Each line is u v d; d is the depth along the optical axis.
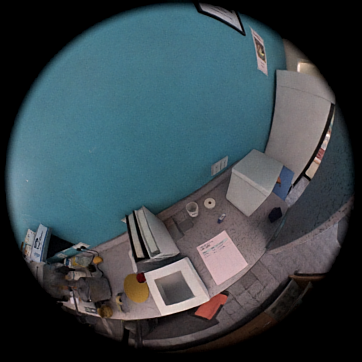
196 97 0.298
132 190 0.408
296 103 0.326
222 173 0.711
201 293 0.212
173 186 0.534
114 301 0.203
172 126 0.335
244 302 0.352
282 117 0.596
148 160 0.370
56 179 0.169
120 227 0.504
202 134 0.426
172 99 0.268
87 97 0.128
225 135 0.509
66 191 0.215
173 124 0.332
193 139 0.419
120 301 0.197
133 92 0.196
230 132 0.516
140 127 0.280
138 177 0.388
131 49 0.090
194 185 0.633
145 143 0.323
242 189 0.448
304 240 0.095
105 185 0.320
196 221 0.600
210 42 0.125
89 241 0.415
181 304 0.182
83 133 0.180
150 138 0.322
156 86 0.215
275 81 0.391
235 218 0.532
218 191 0.720
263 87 0.393
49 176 0.142
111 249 0.532
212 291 0.259
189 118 0.346
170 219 0.656
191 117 0.347
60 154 0.152
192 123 0.366
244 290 0.488
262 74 0.300
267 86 0.401
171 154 0.409
